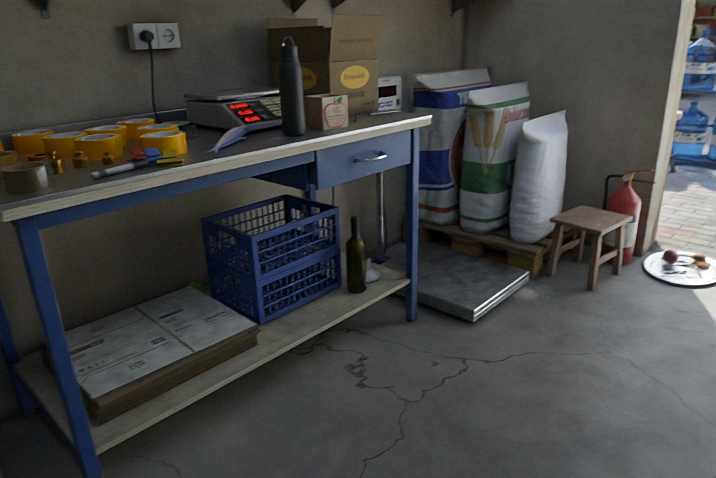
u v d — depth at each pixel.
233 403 1.736
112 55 1.675
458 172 2.816
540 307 2.294
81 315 1.784
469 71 2.908
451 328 2.151
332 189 2.478
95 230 1.758
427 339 2.077
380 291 2.038
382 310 2.308
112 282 1.842
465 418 1.640
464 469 1.444
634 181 2.688
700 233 3.079
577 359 1.919
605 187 2.683
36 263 1.070
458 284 2.348
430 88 2.603
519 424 1.607
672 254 2.634
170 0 1.775
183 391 1.480
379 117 1.899
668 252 2.647
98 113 1.683
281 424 1.636
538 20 2.791
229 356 1.623
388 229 2.973
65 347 1.151
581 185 2.882
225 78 2.000
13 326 1.628
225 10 1.936
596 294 2.392
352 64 1.901
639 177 2.666
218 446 1.550
